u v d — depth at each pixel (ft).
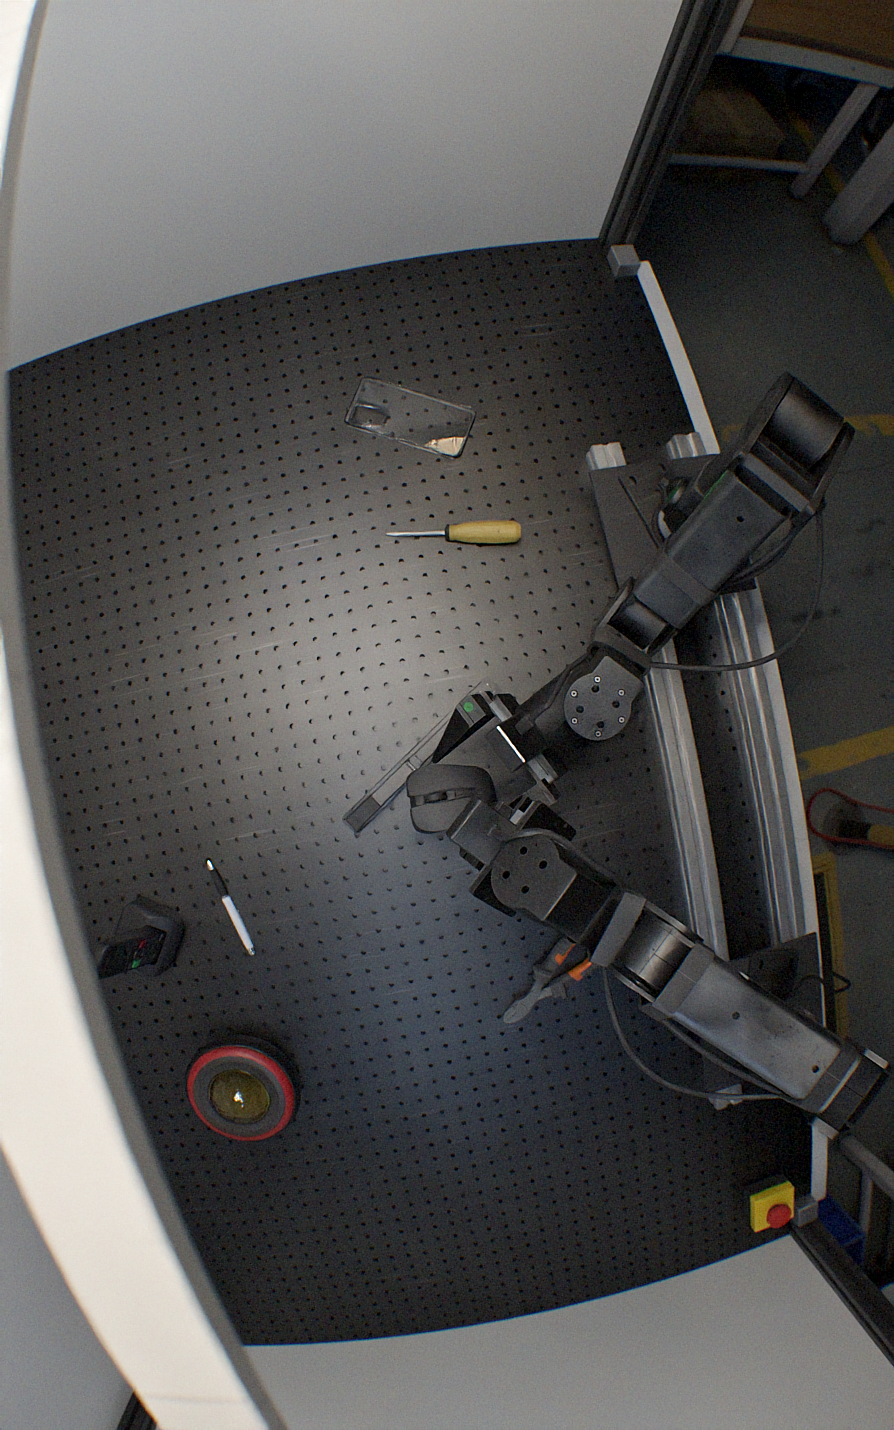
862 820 5.868
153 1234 0.498
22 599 3.337
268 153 2.371
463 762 3.319
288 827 3.311
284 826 3.311
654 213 6.032
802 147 6.075
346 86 2.062
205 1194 3.263
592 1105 3.278
